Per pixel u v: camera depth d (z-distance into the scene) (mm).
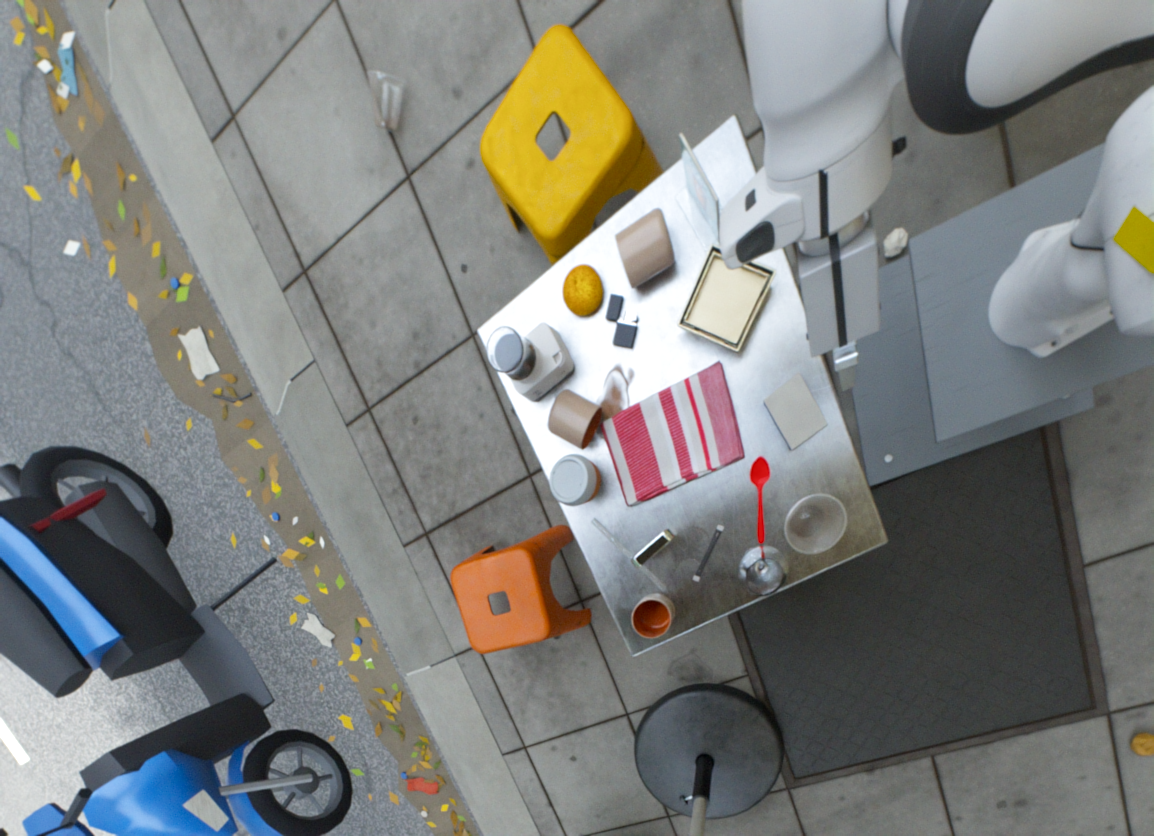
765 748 1742
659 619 1220
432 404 1726
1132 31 321
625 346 1043
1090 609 1430
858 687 1658
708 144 916
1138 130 647
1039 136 1163
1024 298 911
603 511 1173
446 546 1881
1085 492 1346
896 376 1363
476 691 2053
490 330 1112
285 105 1549
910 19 337
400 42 1422
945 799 1705
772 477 1060
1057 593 1434
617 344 1045
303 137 1564
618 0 1276
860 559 1536
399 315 1660
